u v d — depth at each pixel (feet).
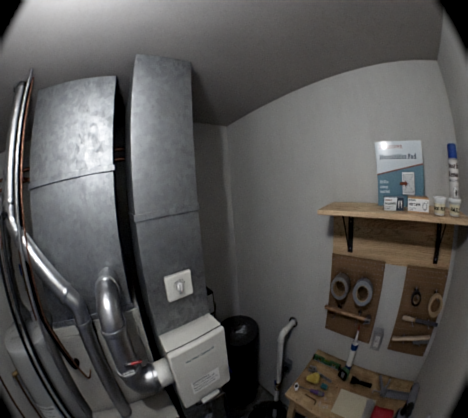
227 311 5.791
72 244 1.706
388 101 1.755
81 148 1.728
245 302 5.782
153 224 2.064
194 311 2.465
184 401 1.851
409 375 1.363
